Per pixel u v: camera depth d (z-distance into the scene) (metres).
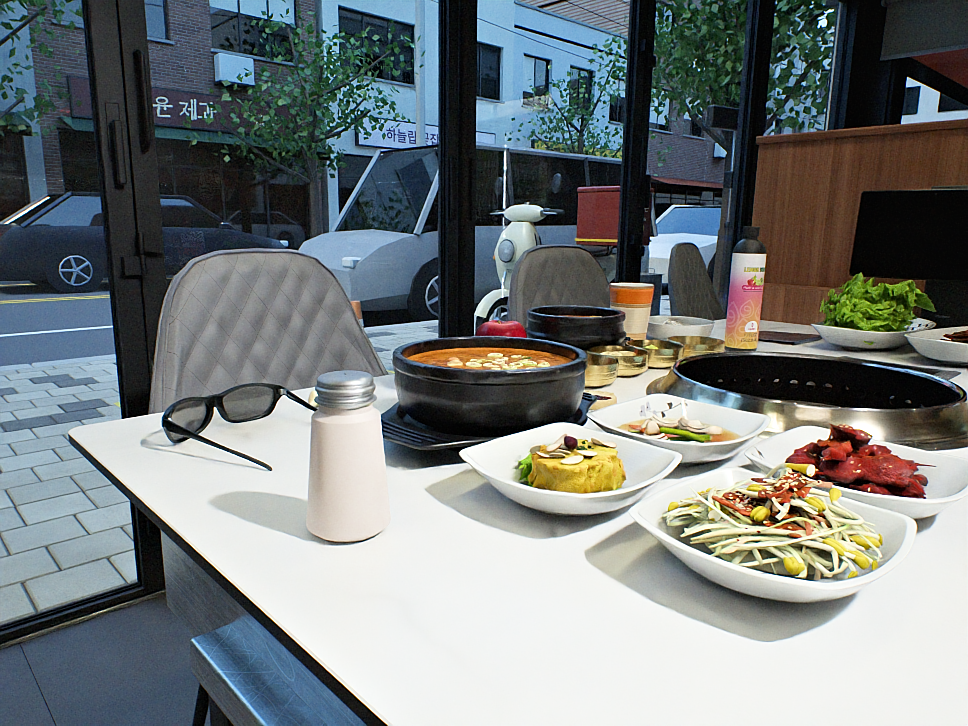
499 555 0.439
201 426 0.682
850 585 0.337
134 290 1.602
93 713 1.328
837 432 0.528
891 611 0.381
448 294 2.257
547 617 0.370
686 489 0.471
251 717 0.369
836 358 0.951
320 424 0.440
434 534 0.468
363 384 0.442
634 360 0.943
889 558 0.377
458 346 0.759
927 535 0.476
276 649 0.398
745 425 0.645
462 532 0.471
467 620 0.367
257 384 0.726
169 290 1.058
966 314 1.252
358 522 0.446
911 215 1.274
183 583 0.510
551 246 1.652
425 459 0.616
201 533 0.465
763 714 0.299
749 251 1.119
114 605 1.692
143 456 0.615
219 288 1.092
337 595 0.390
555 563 0.430
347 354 1.248
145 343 1.638
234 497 0.526
